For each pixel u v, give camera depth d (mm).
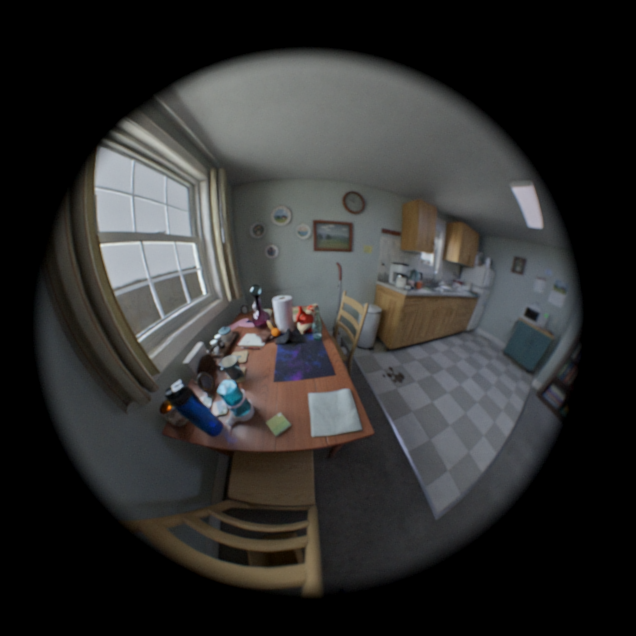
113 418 132
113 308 182
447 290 1651
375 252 1594
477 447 398
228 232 869
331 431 351
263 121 307
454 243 1363
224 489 454
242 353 708
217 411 391
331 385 523
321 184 1136
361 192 1200
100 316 122
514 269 836
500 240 954
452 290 1553
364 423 365
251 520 307
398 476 501
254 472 386
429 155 395
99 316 120
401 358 1589
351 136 449
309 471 405
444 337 1869
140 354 273
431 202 1114
